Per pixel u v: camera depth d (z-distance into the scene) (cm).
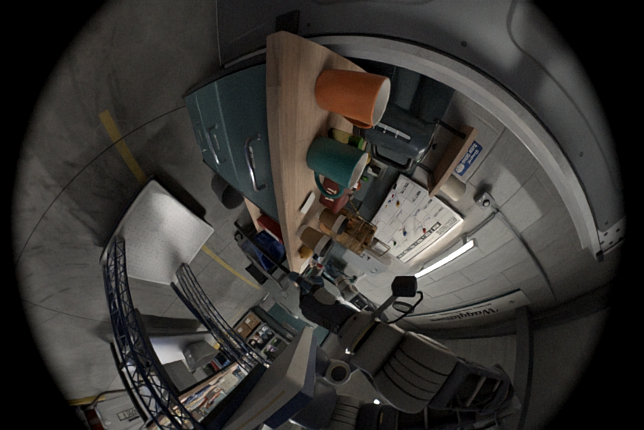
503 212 26.5
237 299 204.0
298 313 158.9
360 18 9.3
